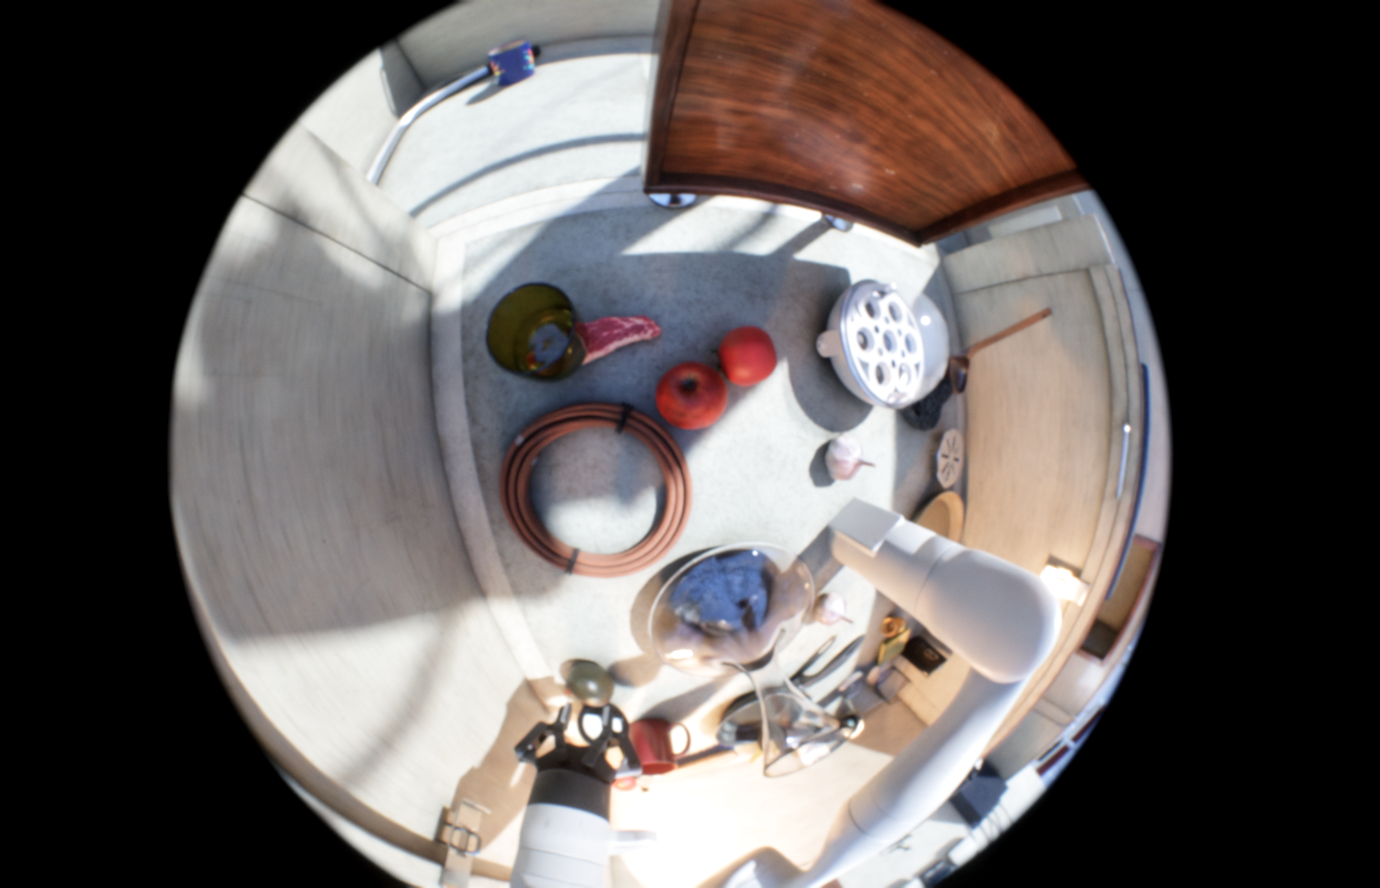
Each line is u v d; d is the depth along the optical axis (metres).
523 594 0.318
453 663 0.202
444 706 0.155
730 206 0.277
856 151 0.111
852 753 0.386
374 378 0.168
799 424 0.330
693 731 0.405
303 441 0.088
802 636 0.390
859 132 0.088
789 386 0.321
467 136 0.188
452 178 0.208
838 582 0.380
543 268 0.264
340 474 0.125
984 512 0.347
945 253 0.327
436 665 0.176
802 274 0.302
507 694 0.272
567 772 0.139
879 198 0.165
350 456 0.138
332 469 0.117
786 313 0.307
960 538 0.410
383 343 0.175
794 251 0.295
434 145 0.176
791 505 0.345
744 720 0.415
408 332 0.213
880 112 0.058
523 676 0.334
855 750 0.392
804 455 0.337
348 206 0.069
